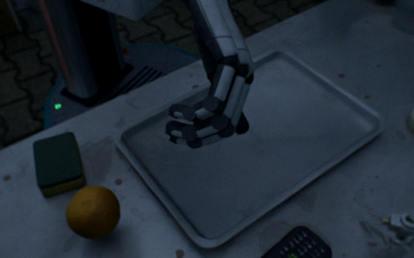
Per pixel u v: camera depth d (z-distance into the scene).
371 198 0.657
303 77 0.833
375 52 0.881
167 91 0.825
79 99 1.571
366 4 0.994
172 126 0.542
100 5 1.160
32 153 0.735
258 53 0.891
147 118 0.751
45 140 0.711
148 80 1.643
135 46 1.783
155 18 2.368
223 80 0.501
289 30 0.939
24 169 0.713
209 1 0.514
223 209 0.648
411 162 0.698
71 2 1.313
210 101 0.503
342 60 0.868
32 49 2.216
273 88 0.817
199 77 0.849
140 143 0.738
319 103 0.787
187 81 0.842
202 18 0.509
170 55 1.738
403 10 0.973
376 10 0.977
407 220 0.549
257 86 0.822
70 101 1.581
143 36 2.264
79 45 1.411
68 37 1.370
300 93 0.806
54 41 1.406
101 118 0.784
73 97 1.584
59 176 0.662
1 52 2.213
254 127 0.754
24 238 0.631
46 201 0.671
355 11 0.977
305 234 0.597
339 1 1.006
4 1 2.188
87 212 0.565
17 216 0.655
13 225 0.645
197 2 0.514
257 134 0.743
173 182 0.683
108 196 0.584
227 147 0.726
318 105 0.784
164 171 0.698
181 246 0.614
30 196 0.678
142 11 1.121
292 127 0.751
